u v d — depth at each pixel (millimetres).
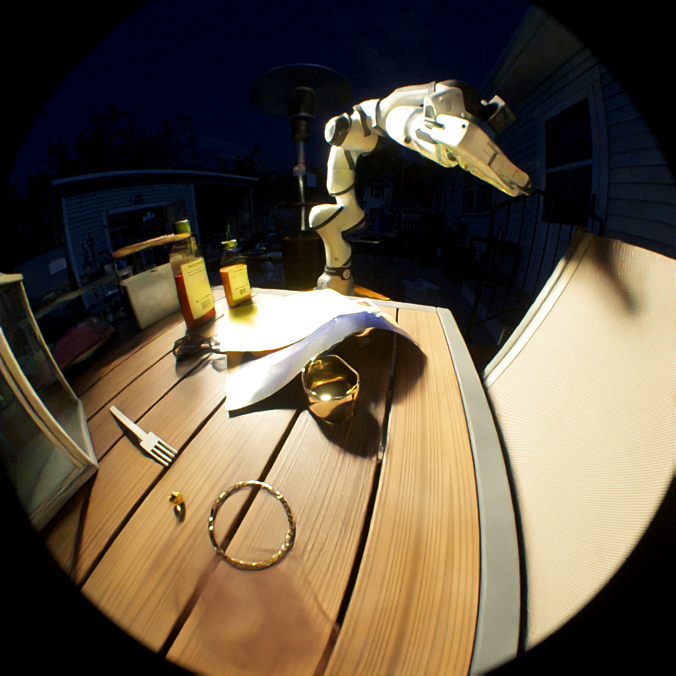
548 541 57
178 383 224
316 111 1286
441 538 87
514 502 121
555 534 56
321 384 236
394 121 271
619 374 68
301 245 1400
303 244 1398
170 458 130
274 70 671
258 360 268
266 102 1046
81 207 1878
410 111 238
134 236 7041
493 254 1971
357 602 56
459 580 57
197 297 338
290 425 189
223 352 259
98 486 72
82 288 721
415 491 123
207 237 9240
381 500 120
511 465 156
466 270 2978
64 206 1429
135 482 96
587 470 65
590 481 56
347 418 187
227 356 256
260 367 258
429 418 186
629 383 55
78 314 2398
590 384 99
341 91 993
